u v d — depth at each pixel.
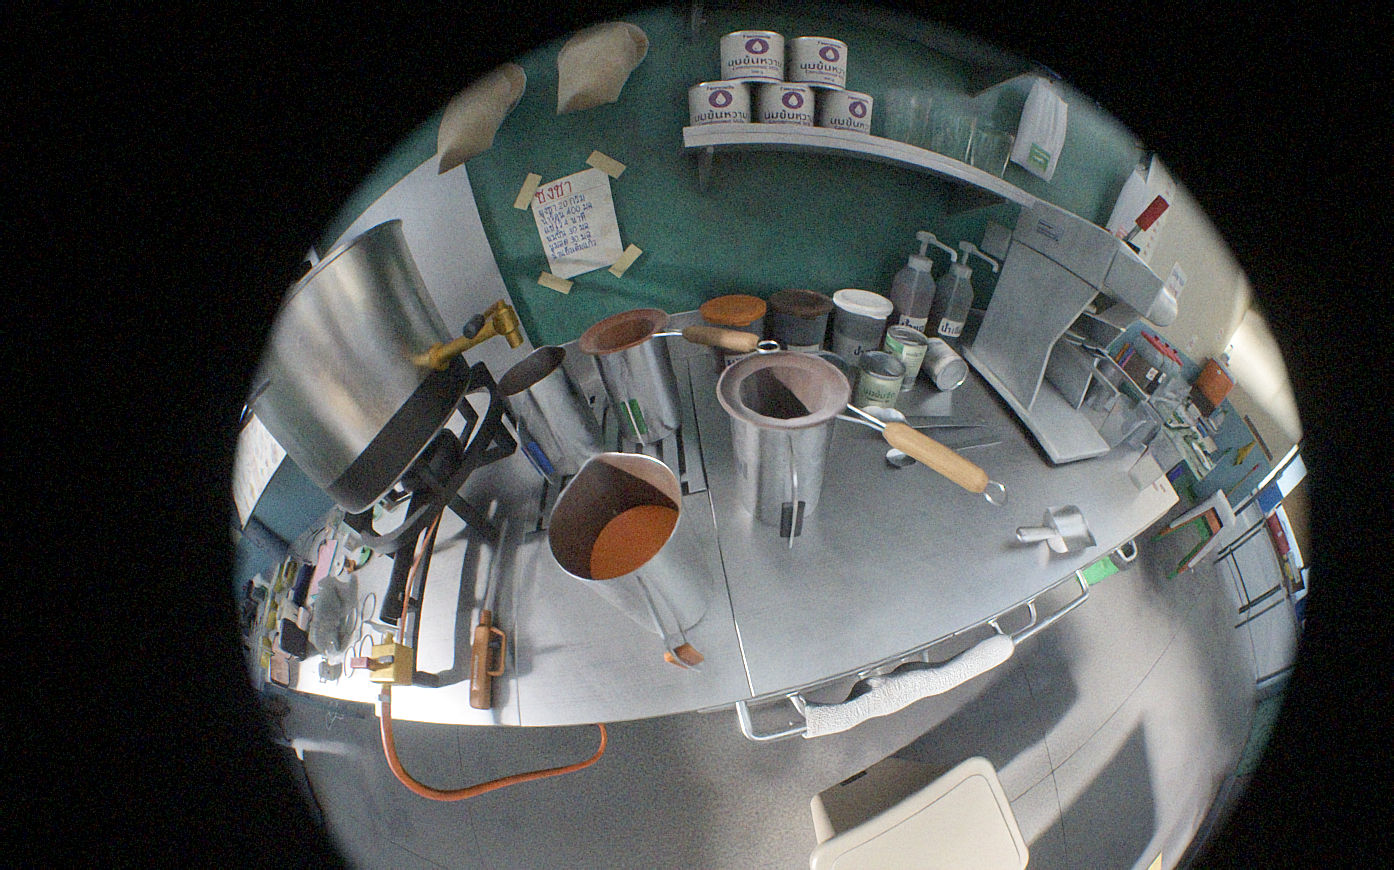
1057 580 0.365
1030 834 0.697
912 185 0.337
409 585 0.256
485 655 0.294
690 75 0.138
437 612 0.330
